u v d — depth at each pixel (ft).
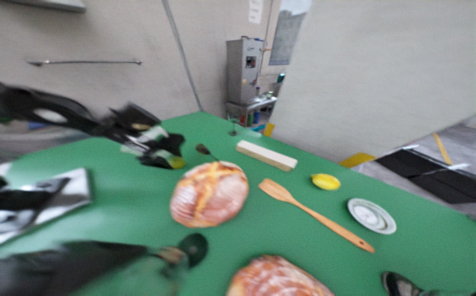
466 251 0.751
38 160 1.401
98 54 2.469
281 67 6.888
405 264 0.701
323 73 1.098
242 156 1.481
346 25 0.836
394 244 0.777
